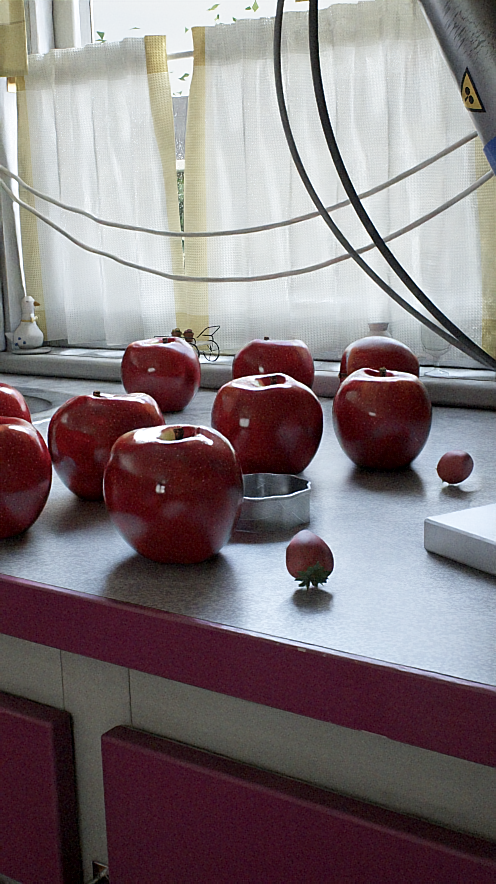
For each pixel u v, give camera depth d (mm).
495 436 859
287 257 1158
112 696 543
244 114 1113
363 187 1081
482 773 430
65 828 565
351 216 1083
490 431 879
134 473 539
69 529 628
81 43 1337
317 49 499
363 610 483
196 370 1007
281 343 975
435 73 1006
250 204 1131
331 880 462
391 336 1050
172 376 992
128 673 534
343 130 1062
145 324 1250
